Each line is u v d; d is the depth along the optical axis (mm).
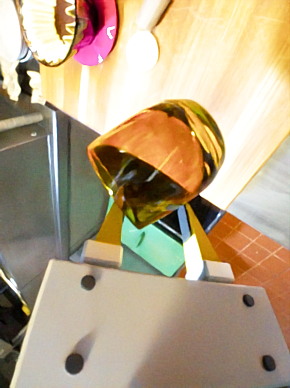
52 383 53
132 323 72
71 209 808
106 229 112
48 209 678
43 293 69
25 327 1245
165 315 78
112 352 64
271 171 268
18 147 446
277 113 201
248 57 191
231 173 261
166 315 78
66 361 56
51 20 247
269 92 196
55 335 62
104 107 325
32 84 434
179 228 902
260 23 172
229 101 221
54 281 74
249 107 213
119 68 276
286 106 193
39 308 66
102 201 1035
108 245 101
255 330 85
